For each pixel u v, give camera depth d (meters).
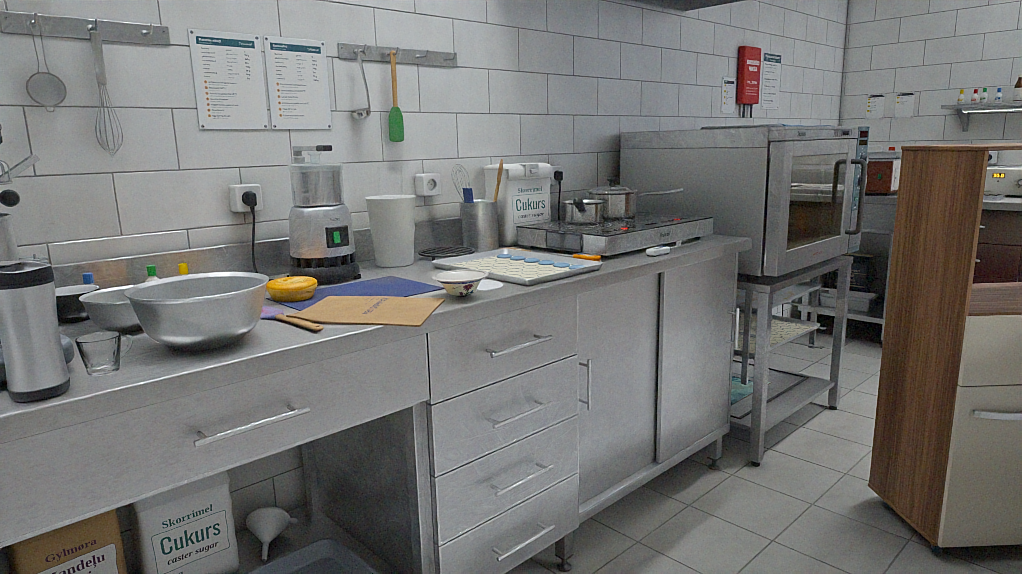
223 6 1.676
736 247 2.258
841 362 3.018
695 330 2.247
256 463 1.907
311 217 1.671
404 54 2.055
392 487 1.642
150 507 1.529
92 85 1.507
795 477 2.469
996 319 1.795
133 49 1.553
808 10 3.913
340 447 1.817
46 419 0.935
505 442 1.640
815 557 1.998
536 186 2.284
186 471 1.110
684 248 2.137
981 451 1.878
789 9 3.754
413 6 2.058
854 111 4.364
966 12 3.845
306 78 1.849
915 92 4.094
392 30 2.019
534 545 1.774
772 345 2.727
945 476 1.909
